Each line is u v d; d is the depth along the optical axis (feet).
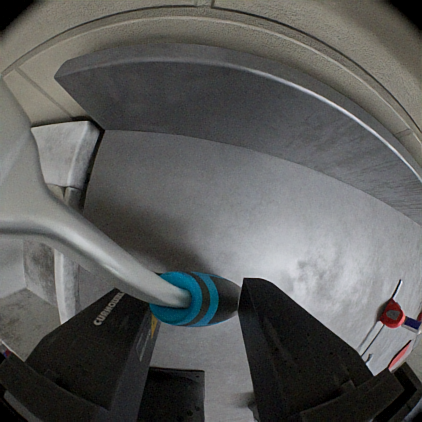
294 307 0.207
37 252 1.494
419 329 0.432
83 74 0.205
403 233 0.637
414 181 0.296
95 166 0.501
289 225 0.557
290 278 0.558
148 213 0.519
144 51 0.196
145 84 0.272
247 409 0.551
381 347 0.650
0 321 0.596
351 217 0.584
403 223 0.636
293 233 0.558
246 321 0.234
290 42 0.193
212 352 0.535
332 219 0.574
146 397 0.372
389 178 0.377
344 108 0.228
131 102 0.339
